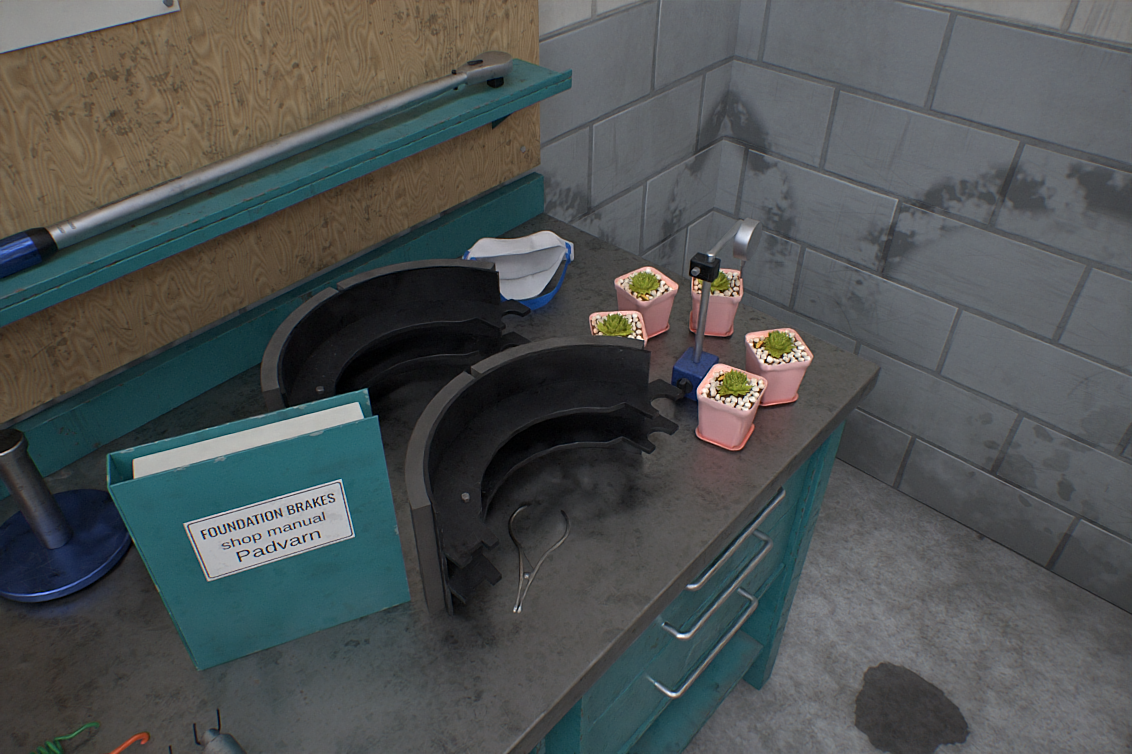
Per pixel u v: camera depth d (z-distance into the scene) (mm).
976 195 1801
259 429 797
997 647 1955
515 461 1068
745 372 1175
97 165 1013
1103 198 1639
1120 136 1570
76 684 898
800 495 1481
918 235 1932
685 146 2045
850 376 1300
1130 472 1860
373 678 906
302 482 809
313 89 1188
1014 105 1666
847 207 2019
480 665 918
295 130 1194
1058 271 1761
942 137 1791
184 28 1020
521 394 1076
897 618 2014
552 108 1619
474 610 972
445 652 930
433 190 1446
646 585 1000
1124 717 1826
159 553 792
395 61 1272
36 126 945
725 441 1171
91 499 1070
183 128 1072
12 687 895
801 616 2016
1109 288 1708
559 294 1467
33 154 955
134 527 763
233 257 1208
